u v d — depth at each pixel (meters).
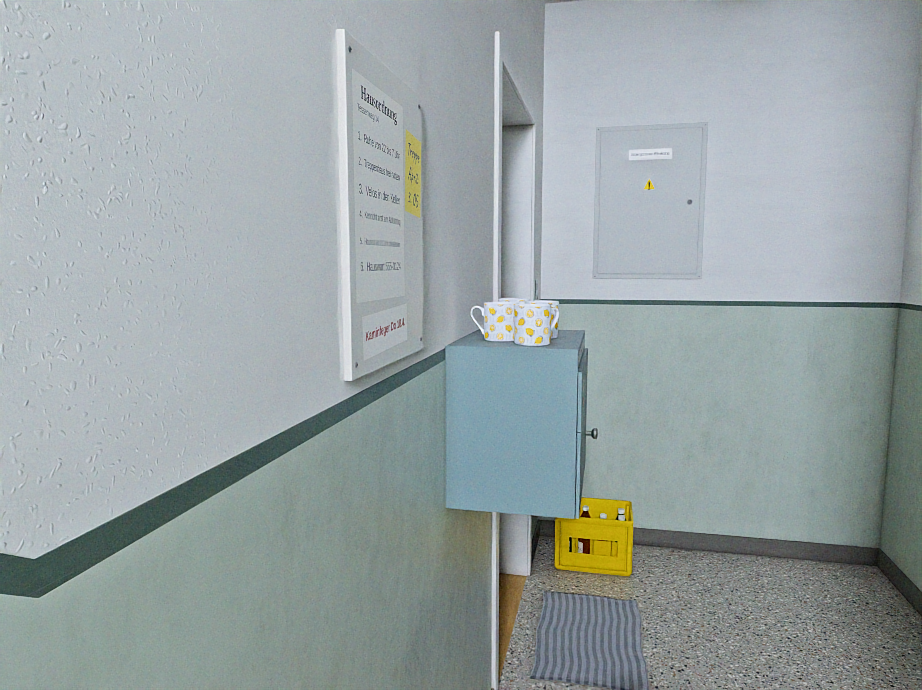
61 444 0.414
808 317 3.103
